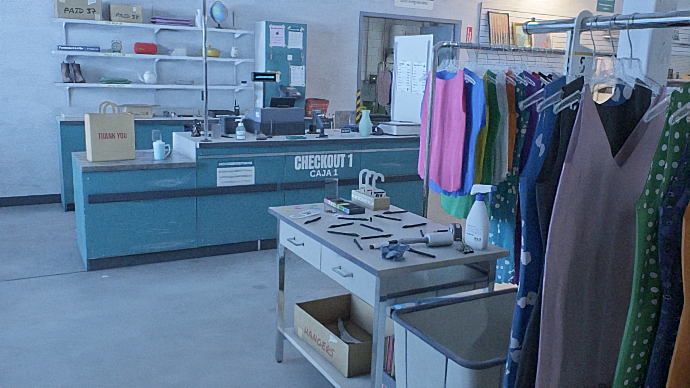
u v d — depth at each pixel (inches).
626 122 53.31
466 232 91.77
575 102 50.15
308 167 192.29
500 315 90.86
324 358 107.50
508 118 124.44
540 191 50.25
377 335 83.79
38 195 240.68
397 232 99.14
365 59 594.17
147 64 250.70
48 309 140.60
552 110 51.62
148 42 249.15
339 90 296.47
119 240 168.28
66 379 110.13
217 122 249.78
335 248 90.39
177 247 176.77
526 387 54.12
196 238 179.03
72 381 109.52
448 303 85.12
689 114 42.19
